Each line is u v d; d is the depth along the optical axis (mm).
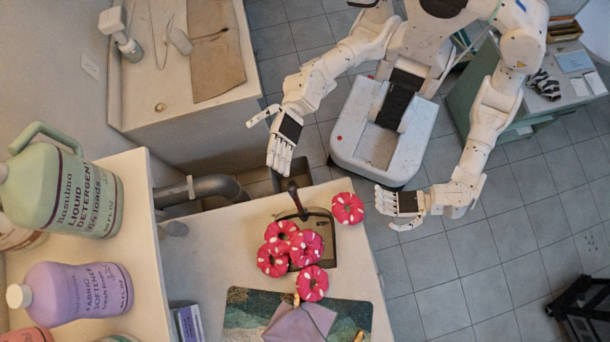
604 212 1879
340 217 957
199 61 1299
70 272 408
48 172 403
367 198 2024
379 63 1035
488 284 1824
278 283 984
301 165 1921
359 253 995
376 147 1885
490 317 1767
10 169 359
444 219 1956
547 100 1334
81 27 1069
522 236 1888
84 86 1046
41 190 387
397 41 919
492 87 865
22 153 384
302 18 2446
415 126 1738
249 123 711
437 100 2184
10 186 357
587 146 2021
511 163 2026
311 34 2397
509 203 1953
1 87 654
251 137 1632
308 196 1055
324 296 965
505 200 1961
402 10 2421
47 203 396
